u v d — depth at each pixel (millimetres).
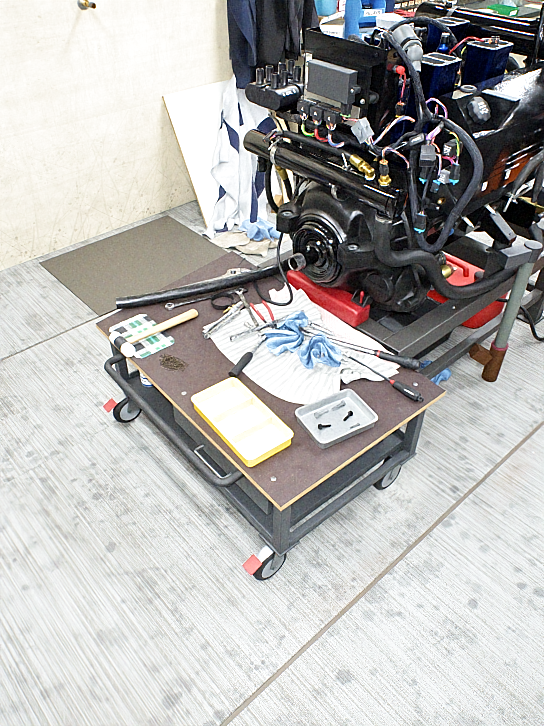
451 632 1714
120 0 2878
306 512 1775
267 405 1770
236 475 1600
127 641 1689
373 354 1918
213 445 1731
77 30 2814
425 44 2146
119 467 2161
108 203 3385
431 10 2197
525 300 2660
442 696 1585
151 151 3406
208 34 3283
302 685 1604
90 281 3071
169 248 3328
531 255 2106
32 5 2636
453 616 1750
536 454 2219
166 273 3133
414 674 1627
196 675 1621
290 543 1726
